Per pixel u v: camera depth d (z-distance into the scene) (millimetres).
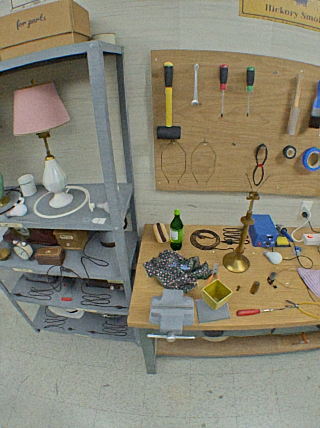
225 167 1066
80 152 1103
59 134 1047
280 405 1183
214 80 830
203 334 949
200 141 1000
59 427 1124
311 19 625
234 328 835
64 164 1149
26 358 1498
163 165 1088
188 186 1147
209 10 678
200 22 712
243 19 683
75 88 908
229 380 1377
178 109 920
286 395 1230
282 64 749
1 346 1553
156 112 935
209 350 1371
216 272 1017
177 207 1265
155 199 1244
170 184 1148
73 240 1229
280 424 1082
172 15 704
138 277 1027
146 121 991
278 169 1041
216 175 1096
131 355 1563
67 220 943
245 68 784
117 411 1239
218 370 1443
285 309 850
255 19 675
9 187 1225
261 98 850
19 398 1245
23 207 960
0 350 1524
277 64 753
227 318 843
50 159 917
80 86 903
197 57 780
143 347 1138
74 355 1551
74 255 1228
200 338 1444
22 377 1374
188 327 843
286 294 907
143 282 1004
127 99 933
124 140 1041
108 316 1655
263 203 1202
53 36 562
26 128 740
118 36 767
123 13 707
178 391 1343
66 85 900
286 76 776
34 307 1879
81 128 1026
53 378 1396
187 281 938
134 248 1262
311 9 598
